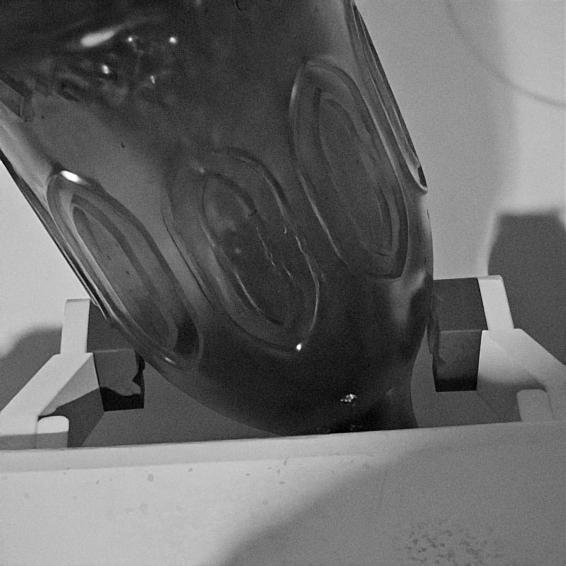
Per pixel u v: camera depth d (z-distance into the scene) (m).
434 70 0.389
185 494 0.236
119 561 0.227
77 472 0.240
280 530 0.231
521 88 0.390
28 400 0.263
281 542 0.229
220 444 0.245
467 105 0.387
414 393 0.364
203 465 0.240
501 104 0.388
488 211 0.379
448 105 0.386
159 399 0.357
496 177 0.382
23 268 0.363
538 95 0.390
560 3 0.399
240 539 0.229
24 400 0.263
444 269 0.374
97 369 0.276
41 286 0.362
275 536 0.230
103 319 0.279
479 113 0.387
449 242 0.376
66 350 0.273
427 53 0.390
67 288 0.363
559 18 0.397
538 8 0.397
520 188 0.382
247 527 0.231
